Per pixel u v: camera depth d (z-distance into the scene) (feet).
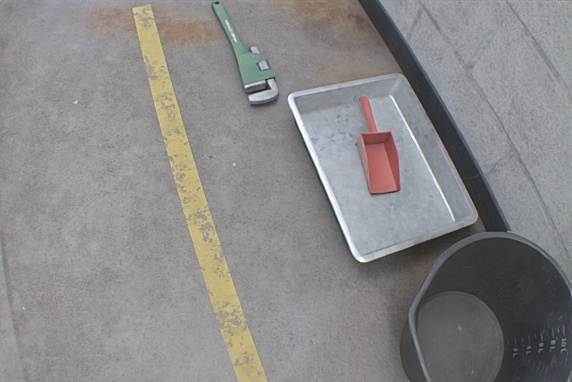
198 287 2.917
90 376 2.584
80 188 3.095
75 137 3.257
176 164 3.255
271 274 3.009
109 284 2.848
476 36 2.877
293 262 3.060
